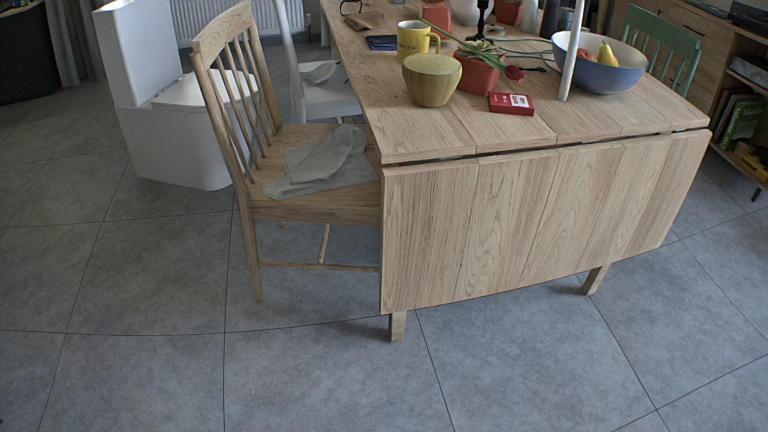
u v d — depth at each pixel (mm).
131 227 1621
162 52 1760
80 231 1583
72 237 1548
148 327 1221
